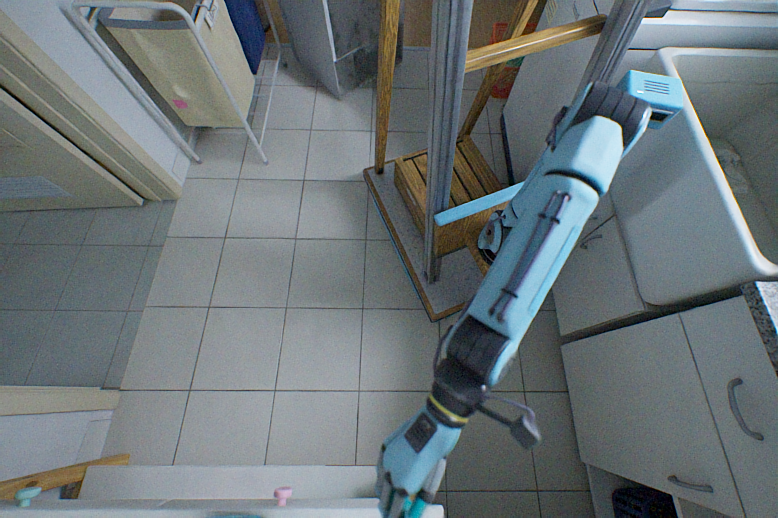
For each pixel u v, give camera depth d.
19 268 1.478
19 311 1.404
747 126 1.061
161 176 1.495
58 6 1.042
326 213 1.626
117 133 1.254
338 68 1.725
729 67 0.883
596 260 1.117
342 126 1.843
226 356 1.355
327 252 1.545
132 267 1.493
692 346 0.749
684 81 0.923
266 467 1.049
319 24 1.553
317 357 1.362
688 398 0.756
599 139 0.442
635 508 1.024
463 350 0.427
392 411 1.291
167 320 1.405
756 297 0.598
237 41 1.454
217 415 1.270
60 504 0.655
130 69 1.329
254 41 1.636
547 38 0.698
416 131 1.842
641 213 0.903
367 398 1.307
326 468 1.052
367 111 1.891
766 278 0.621
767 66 0.880
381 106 1.066
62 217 1.581
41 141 1.187
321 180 1.700
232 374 1.329
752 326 0.625
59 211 1.593
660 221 0.836
